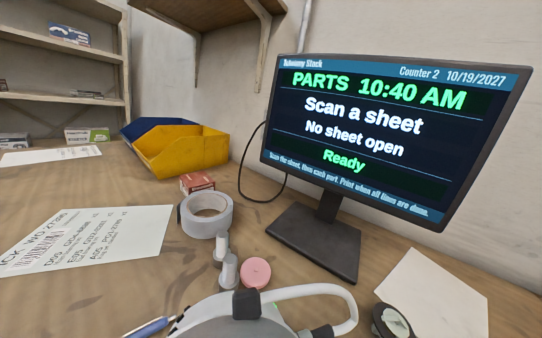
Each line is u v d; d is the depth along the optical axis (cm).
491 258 27.9
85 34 89.5
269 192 48.5
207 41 68.4
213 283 19.8
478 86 16.3
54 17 91.1
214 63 67.7
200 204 33.5
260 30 51.8
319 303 19.6
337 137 27.7
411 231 36.5
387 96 22.3
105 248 20.0
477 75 16.2
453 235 31.5
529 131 22.8
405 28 30.7
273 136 35.3
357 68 23.9
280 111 33.3
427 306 20.2
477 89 16.4
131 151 55.3
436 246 33.7
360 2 34.4
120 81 138.8
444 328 17.5
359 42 36.5
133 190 34.5
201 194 33.0
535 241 23.9
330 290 6.4
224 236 21.3
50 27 76.6
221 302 7.7
